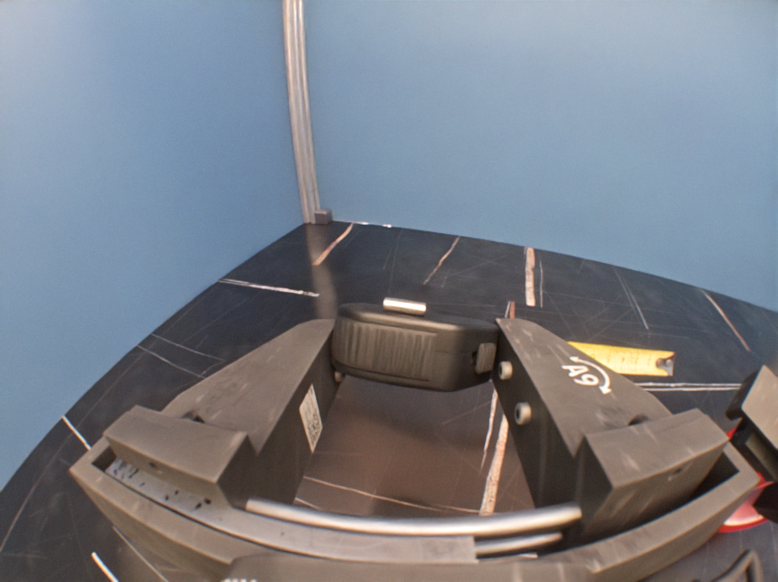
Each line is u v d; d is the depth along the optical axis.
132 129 0.237
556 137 0.383
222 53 0.312
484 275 0.424
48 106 0.121
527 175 0.437
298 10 0.380
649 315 0.323
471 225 0.525
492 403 0.244
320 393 0.091
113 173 0.233
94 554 0.088
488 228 0.515
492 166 0.453
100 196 0.225
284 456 0.061
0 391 0.109
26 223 0.140
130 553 0.105
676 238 0.362
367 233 0.564
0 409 0.104
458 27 0.339
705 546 0.076
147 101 0.240
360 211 0.598
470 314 0.351
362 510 0.171
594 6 0.231
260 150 0.460
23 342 0.146
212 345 0.313
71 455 0.155
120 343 0.281
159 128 0.273
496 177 0.460
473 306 0.363
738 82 0.158
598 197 0.402
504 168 0.447
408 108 0.449
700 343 0.261
